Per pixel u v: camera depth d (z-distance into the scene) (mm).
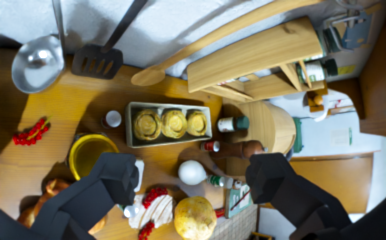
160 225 313
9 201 116
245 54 234
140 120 292
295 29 170
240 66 242
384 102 166
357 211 1220
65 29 163
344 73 326
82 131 235
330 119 1427
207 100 477
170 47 267
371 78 217
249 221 2326
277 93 378
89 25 172
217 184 407
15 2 72
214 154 441
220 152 430
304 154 1654
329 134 1429
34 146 171
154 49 269
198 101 449
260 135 427
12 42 131
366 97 280
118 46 242
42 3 99
